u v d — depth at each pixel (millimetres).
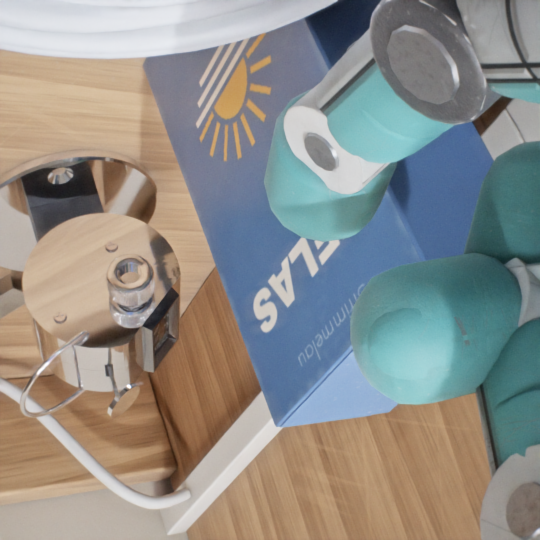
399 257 196
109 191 328
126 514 422
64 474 405
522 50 107
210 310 402
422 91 123
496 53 110
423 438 297
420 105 126
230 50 247
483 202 159
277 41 230
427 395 144
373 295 145
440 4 113
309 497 348
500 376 143
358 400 237
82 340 295
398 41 120
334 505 336
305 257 223
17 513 402
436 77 119
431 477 295
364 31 228
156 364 323
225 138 250
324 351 218
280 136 161
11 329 387
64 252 309
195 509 405
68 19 188
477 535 279
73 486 406
